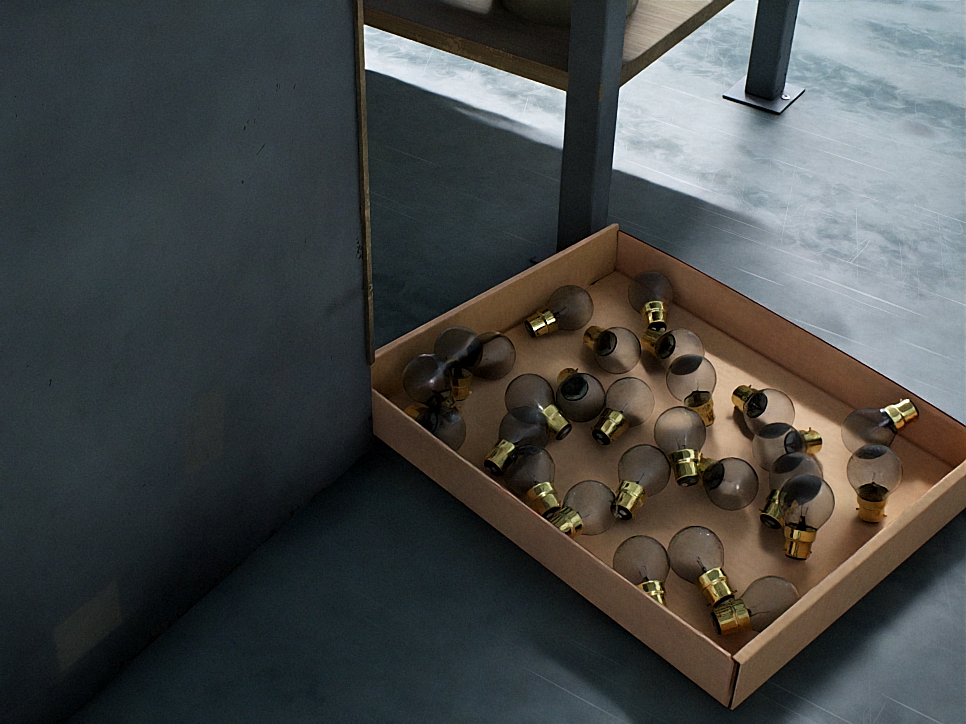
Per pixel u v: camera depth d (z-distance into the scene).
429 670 1.076
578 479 1.240
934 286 1.489
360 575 1.150
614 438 1.267
